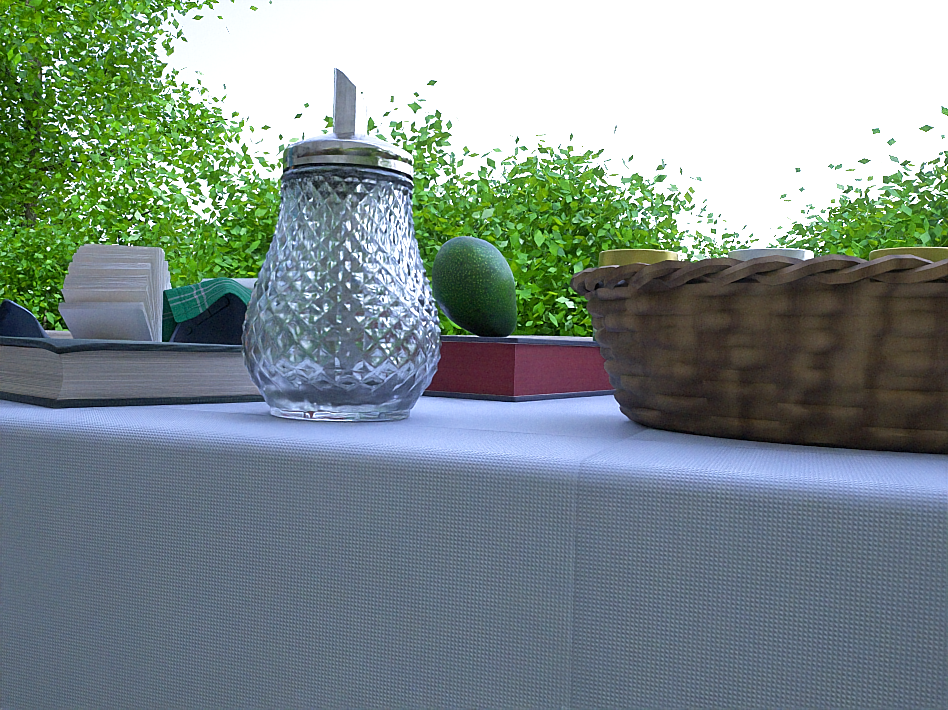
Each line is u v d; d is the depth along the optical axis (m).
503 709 0.282
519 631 0.280
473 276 0.671
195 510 0.323
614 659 0.269
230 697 0.318
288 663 0.310
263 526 0.313
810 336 0.327
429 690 0.291
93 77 27.709
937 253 0.670
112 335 0.757
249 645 0.315
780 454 0.311
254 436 0.319
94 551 0.339
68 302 0.727
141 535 0.332
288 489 0.309
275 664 0.311
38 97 26.702
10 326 1.207
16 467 0.353
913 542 0.240
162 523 0.328
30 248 21.075
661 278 0.359
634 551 0.267
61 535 0.345
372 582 0.298
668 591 0.263
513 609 0.280
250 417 0.388
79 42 28.344
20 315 1.202
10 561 0.354
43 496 0.348
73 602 0.343
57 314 22.019
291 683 0.309
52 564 0.347
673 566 0.263
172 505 0.327
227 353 0.468
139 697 0.332
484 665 0.284
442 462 0.290
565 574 0.274
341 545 0.302
